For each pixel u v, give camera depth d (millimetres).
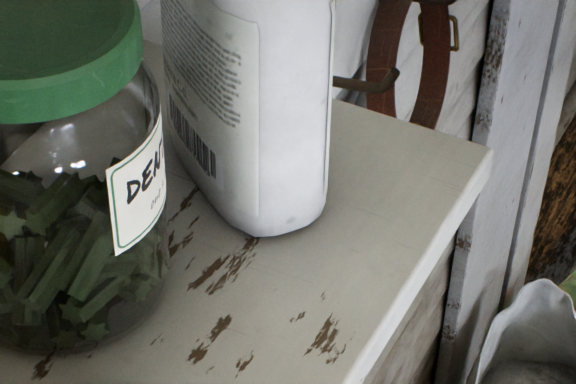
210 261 592
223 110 554
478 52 1459
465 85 1480
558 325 1885
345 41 976
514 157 1757
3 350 552
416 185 632
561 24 1694
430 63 1113
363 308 574
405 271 591
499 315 1824
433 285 1695
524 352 1936
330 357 554
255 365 550
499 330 1841
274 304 575
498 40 1461
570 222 2533
